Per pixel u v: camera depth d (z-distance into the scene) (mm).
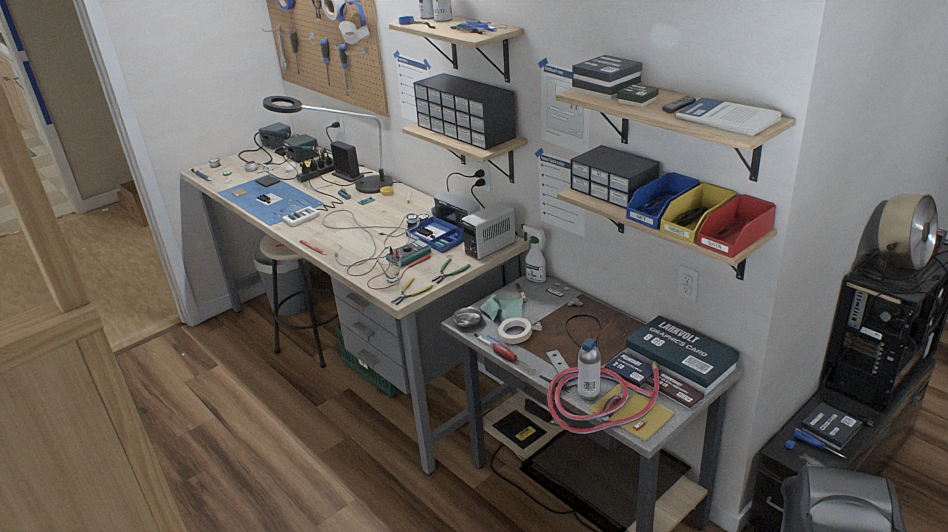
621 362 2293
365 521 2767
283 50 3664
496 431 2827
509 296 2696
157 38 3347
